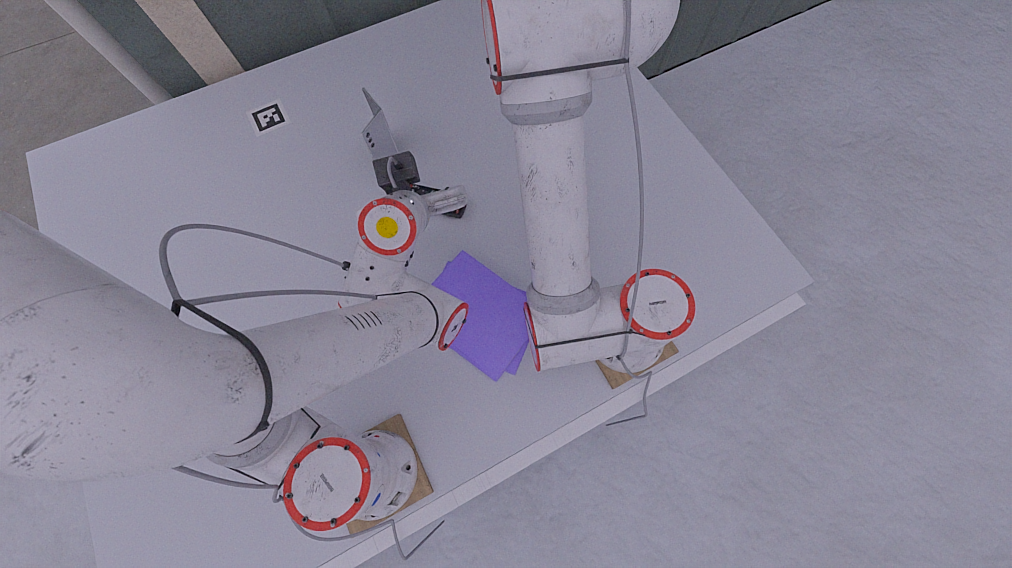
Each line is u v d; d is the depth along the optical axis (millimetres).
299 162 1018
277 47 1145
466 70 1116
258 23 1075
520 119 506
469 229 956
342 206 977
